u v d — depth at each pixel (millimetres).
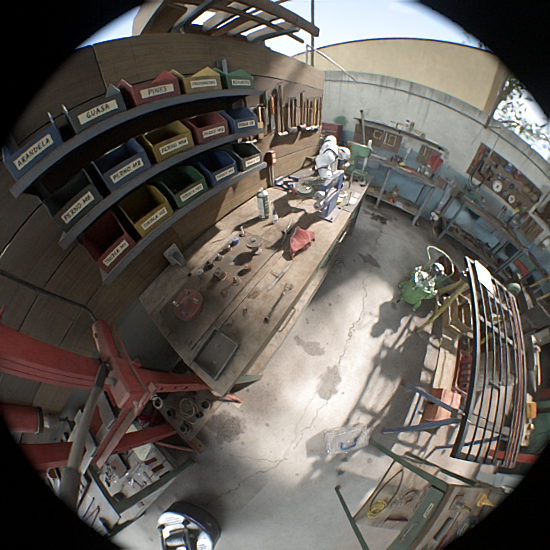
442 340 947
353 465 720
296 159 1227
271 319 578
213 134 408
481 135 710
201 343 529
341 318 1459
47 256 197
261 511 497
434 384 771
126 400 249
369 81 1175
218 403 949
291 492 618
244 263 709
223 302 607
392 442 777
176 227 690
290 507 525
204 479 648
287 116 824
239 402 1075
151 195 479
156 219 421
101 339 332
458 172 1401
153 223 418
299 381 1173
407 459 456
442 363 844
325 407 1039
